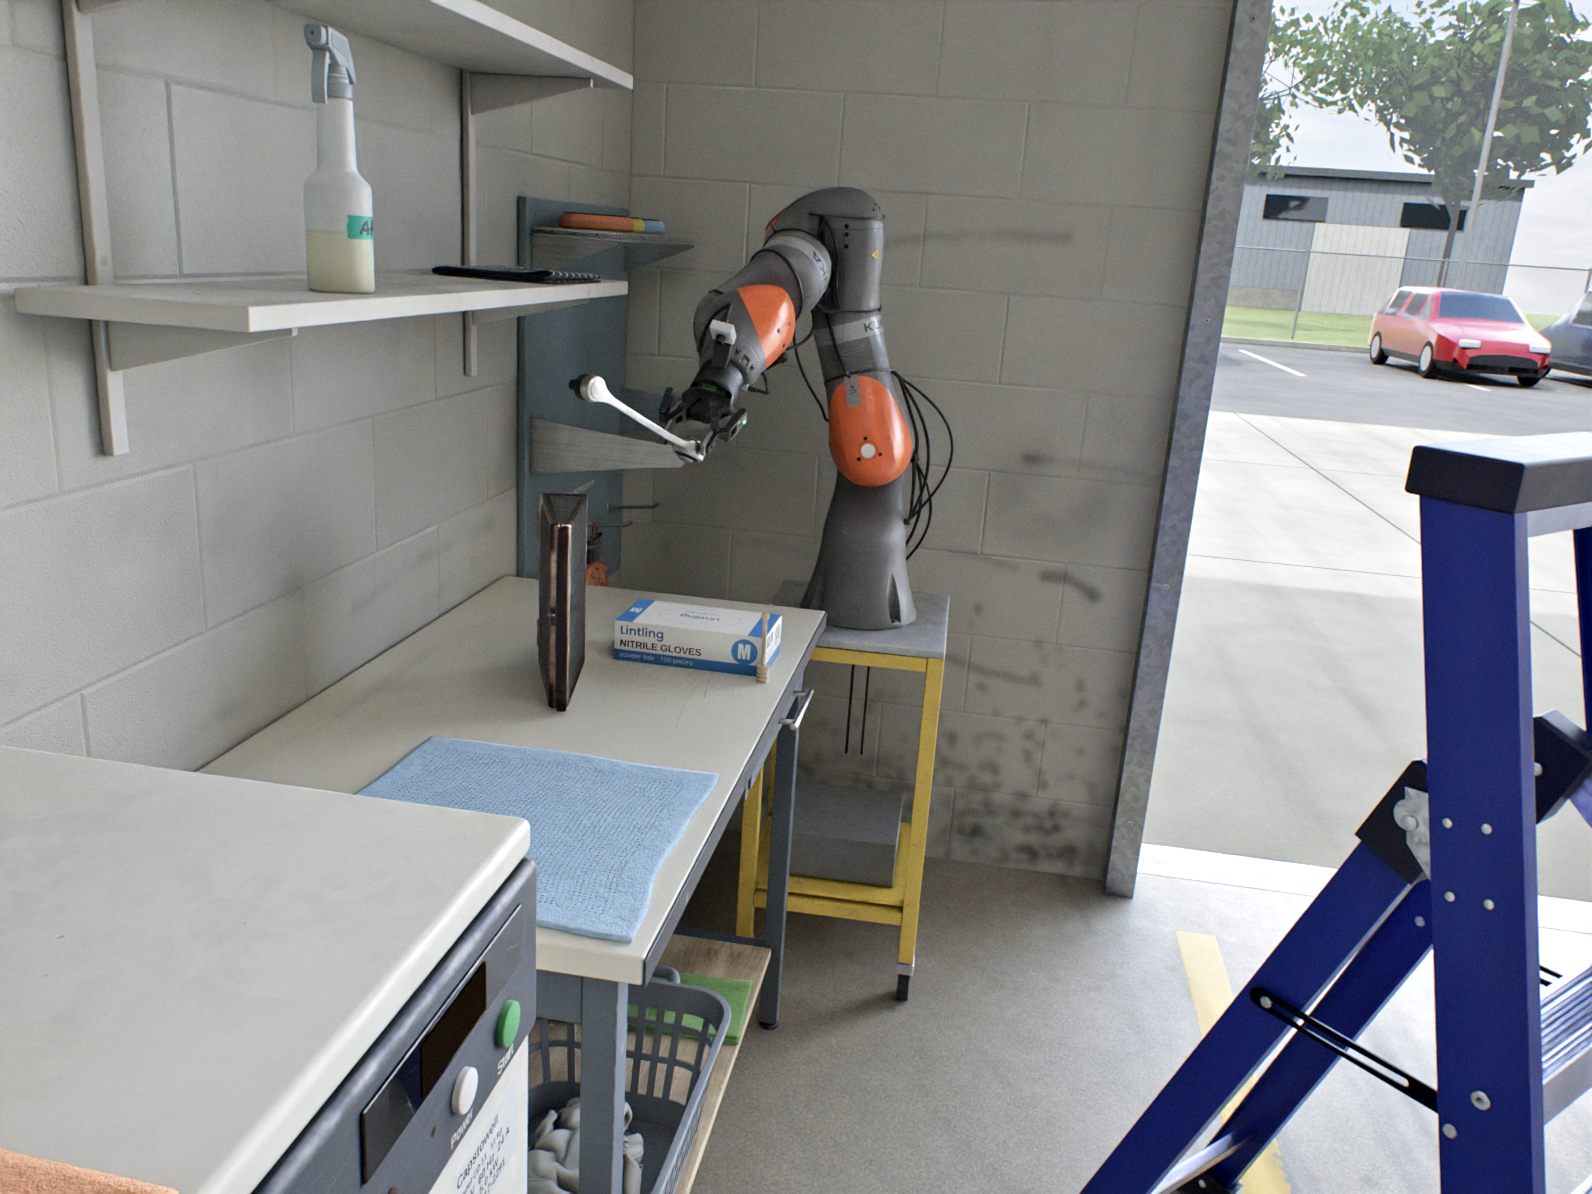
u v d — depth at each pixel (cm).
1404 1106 232.3
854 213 225.1
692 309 287.9
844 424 232.1
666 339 290.7
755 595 304.0
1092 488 283.9
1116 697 296.1
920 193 273.0
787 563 300.6
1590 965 143.1
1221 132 253.6
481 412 214.4
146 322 107.3
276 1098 44.9
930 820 312.5
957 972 265.5
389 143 173.4
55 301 108.1
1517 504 114.8
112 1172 41.0
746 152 276.6
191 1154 42.0
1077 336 275.5
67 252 116.3
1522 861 116.8
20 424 113.0
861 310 231.2
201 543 141.2
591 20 246.9
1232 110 252.2
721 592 305.2
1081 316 274.3
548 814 138.1
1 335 109.7
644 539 304.8
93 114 115.8
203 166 134.3
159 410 131.6
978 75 264.7
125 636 130.1
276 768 145.6
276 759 148.0
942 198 272.5
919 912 288.5
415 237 183.9
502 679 178.8
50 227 113.9
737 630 187.4
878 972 263.5
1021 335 277.4
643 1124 187.0
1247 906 301.5
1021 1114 222.9
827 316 231.0
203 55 132.4
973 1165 209.7
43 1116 43.3
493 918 62.4
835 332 232.3
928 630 244.7
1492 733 118.3
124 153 122.3
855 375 232.2
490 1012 63.2
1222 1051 150.1
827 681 307.0
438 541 203.0
